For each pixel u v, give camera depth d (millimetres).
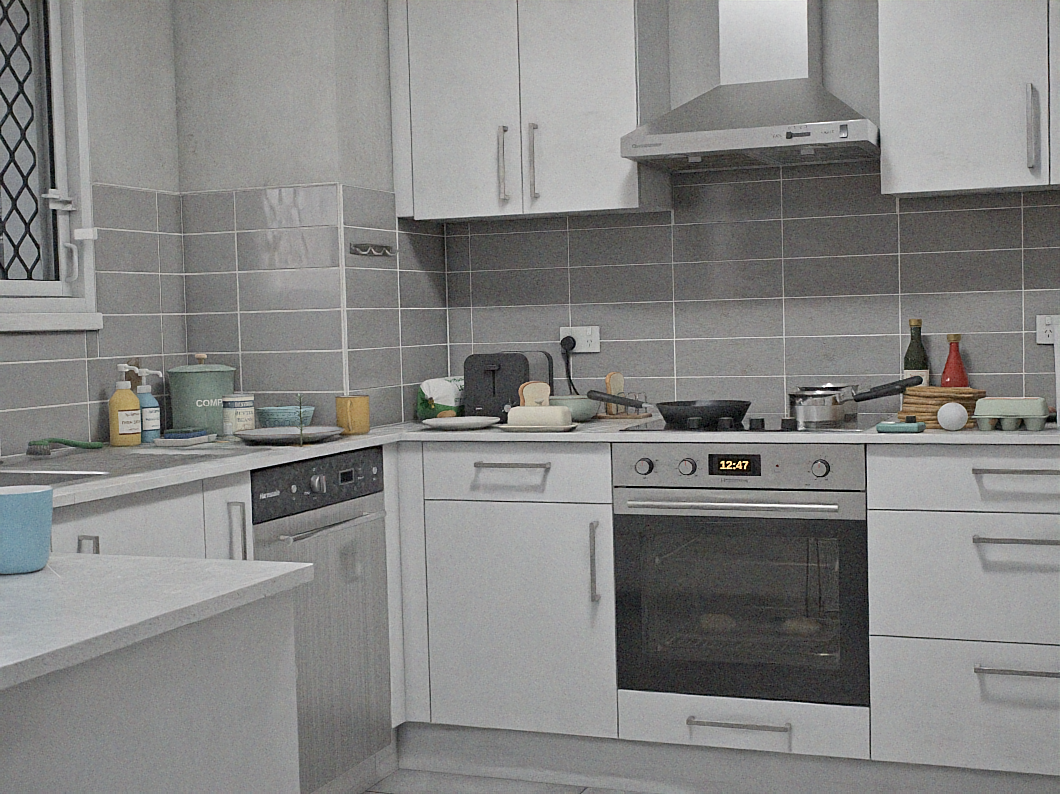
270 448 3266
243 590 1533
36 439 3298
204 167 3799
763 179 3879
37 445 3159
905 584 3222
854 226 3799
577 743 3584
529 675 3566
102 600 1476
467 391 3851
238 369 3787
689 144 3465
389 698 3613
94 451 3285
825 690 3301
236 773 1549
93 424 3485
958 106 3389
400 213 3931
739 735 3381
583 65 3718
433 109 3878
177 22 3803
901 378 3779
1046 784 3185
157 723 1420
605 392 4076
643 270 4015
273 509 3106
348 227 3685
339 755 3374
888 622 3240
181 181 3827
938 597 3197
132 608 1429
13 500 1630
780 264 3876
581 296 4086
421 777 3690
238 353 3785
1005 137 3355
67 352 3399
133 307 3633
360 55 3767
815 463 3253
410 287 4014
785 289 3875
